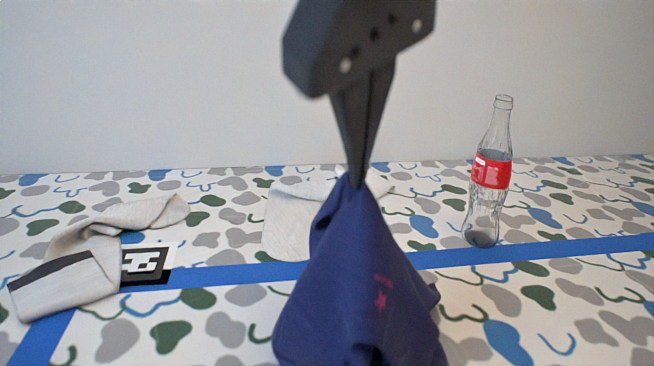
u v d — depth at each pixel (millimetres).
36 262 480
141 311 418
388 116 774
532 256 536
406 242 554
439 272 498
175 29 657
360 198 326
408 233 575
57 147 683
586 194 714
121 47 651
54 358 362
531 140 850
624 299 467
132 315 412
